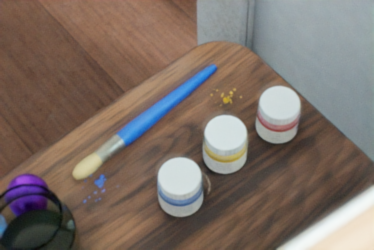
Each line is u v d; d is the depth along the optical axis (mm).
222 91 836
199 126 813
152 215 761
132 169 788
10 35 1471
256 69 851
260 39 1092
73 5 1507
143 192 774
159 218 759
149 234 750
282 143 801
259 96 832
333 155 793
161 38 1460
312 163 789
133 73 1419
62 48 1452
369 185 774
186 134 809
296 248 247
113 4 1506
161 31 1469
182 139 805
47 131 1356
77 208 765
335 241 250
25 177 738
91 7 1503
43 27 1479
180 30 1470
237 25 1060
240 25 1060
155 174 784
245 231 750
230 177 782
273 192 772
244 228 752
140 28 1474
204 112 822
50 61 1436
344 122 1047
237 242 745
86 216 761
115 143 785
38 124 1364
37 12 1500
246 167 787
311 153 795
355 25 900
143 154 797
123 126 815
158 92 836
